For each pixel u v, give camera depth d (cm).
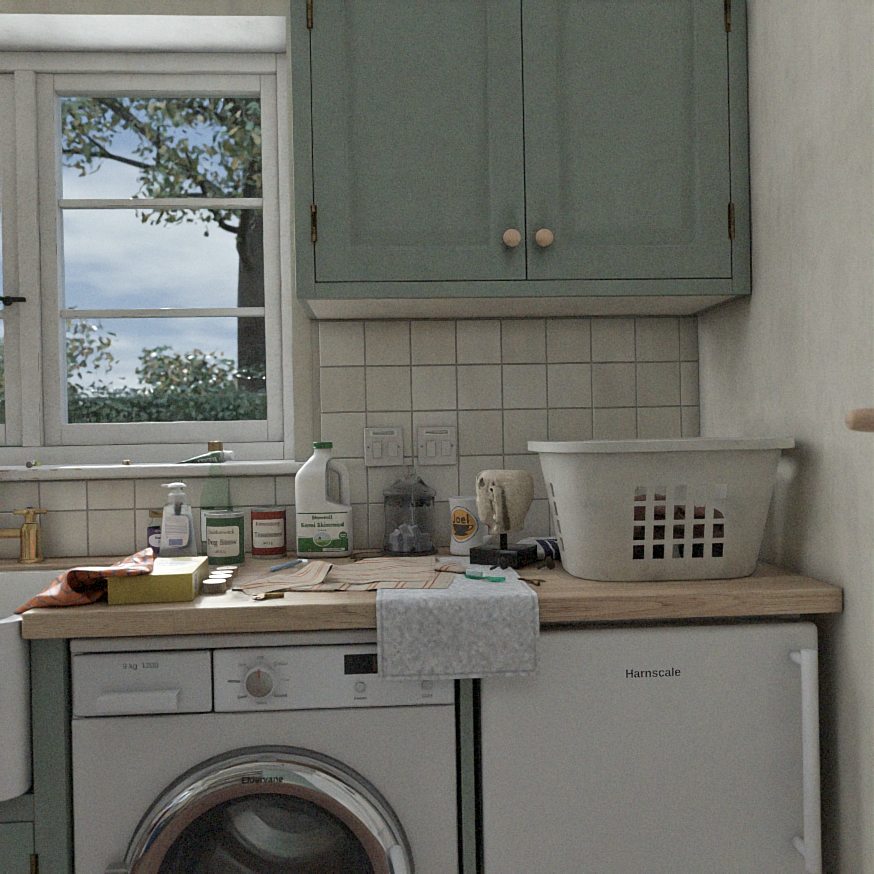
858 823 134.5
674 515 150.5
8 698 128.9
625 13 167.7
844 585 137.3
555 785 136.3
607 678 136.7
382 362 193.9
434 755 137.4
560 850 136.4
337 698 136.0
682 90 168.6
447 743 137.5
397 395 194.1
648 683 137.1
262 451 211.6
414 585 144.0
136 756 134.6
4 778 128.8
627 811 137.0
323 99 164.0
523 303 175.8
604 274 167.3
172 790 132.7
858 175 130.9
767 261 162.4
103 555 190.5
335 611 132.6
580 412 196.6
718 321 186.7
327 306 174.6
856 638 134.1
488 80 166.2
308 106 163.9
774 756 138.4
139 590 135.6
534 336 195.9
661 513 147.9
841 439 137.3
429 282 165.3
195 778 132.2
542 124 166.5
